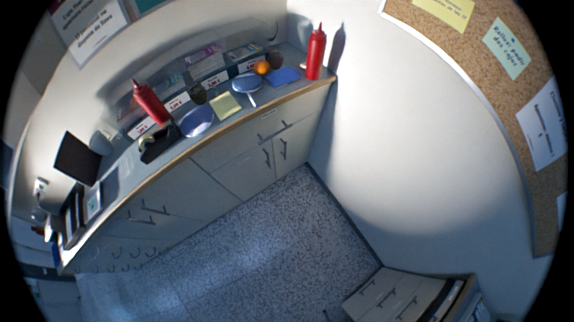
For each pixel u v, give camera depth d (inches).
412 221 21.25
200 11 12.96
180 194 22.15
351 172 32.34
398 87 13.85
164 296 33.75
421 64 9.84
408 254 25.16
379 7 8.82
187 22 13.23
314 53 16.12
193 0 11.01
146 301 31.19
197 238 43.52
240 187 35.13
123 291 30.28
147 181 14.29
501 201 5.63
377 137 21.12
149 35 11.13
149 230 23.41
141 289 32.95
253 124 20.62
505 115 3.71
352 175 32.56
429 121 12.40
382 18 9.91
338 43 16.98
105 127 14.68
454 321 6.03
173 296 34.38
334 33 16.28
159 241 30.19
